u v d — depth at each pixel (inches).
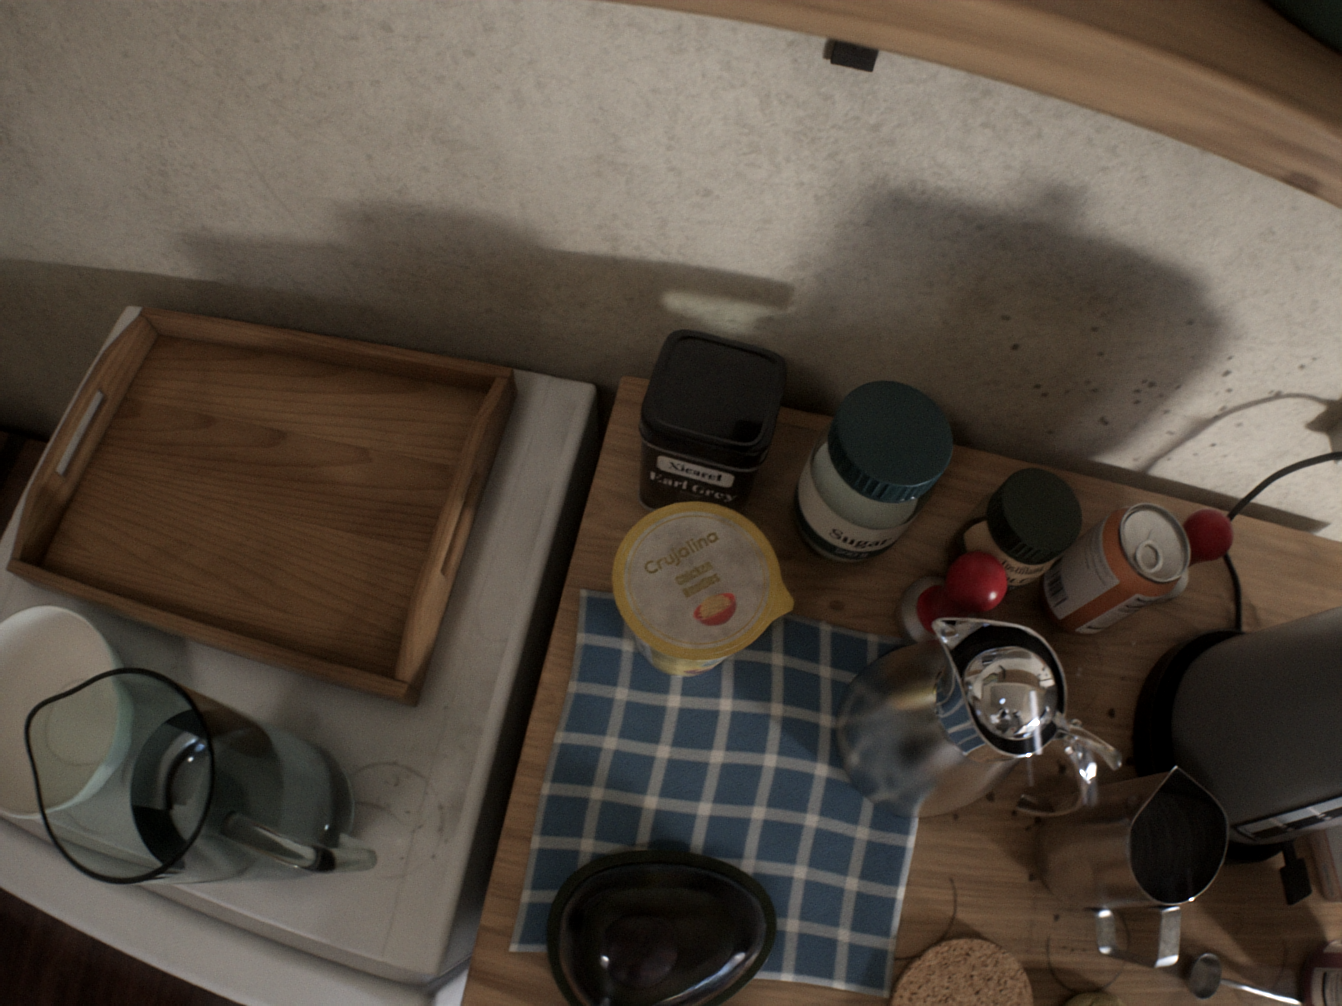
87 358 32.07
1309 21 6.29
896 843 18.37
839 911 17.62
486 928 17.05
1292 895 16.32
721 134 16.19
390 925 17.56
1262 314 16.54
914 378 22.52
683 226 19.01
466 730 19.88
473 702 20.22
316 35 15.12
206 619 20.25
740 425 18.21
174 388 23.46
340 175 19.23
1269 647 16.34
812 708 19.85
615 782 18.77
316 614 20.58
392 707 20.00
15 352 33.07
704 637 16.22
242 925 17.62
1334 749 13.39
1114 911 17.70
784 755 19.29
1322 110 5.66
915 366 22.02
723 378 18.75
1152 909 14.67
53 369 34.00
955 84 13.74
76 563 20.60
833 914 17.59
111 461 22.17
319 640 20.27
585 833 18.16
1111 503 23.12
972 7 5.79
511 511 22.68
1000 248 17.28
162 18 14.78
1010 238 16.92
